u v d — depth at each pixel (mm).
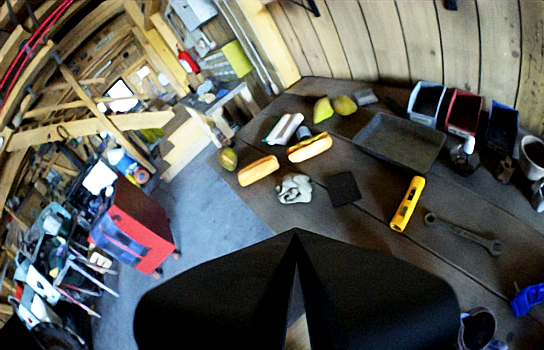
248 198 682
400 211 395
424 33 449
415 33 476
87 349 1421
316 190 579
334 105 682
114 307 1783
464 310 221
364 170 545
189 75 2094
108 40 2706
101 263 2281
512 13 136
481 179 346
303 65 1073
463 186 368
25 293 1210
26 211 2733
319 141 634
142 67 4983
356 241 434
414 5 395
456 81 476
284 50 1036
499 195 296
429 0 340
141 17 2232
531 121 274
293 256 77
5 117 718
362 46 696
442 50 443
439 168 431
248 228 1738
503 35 215
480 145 391
